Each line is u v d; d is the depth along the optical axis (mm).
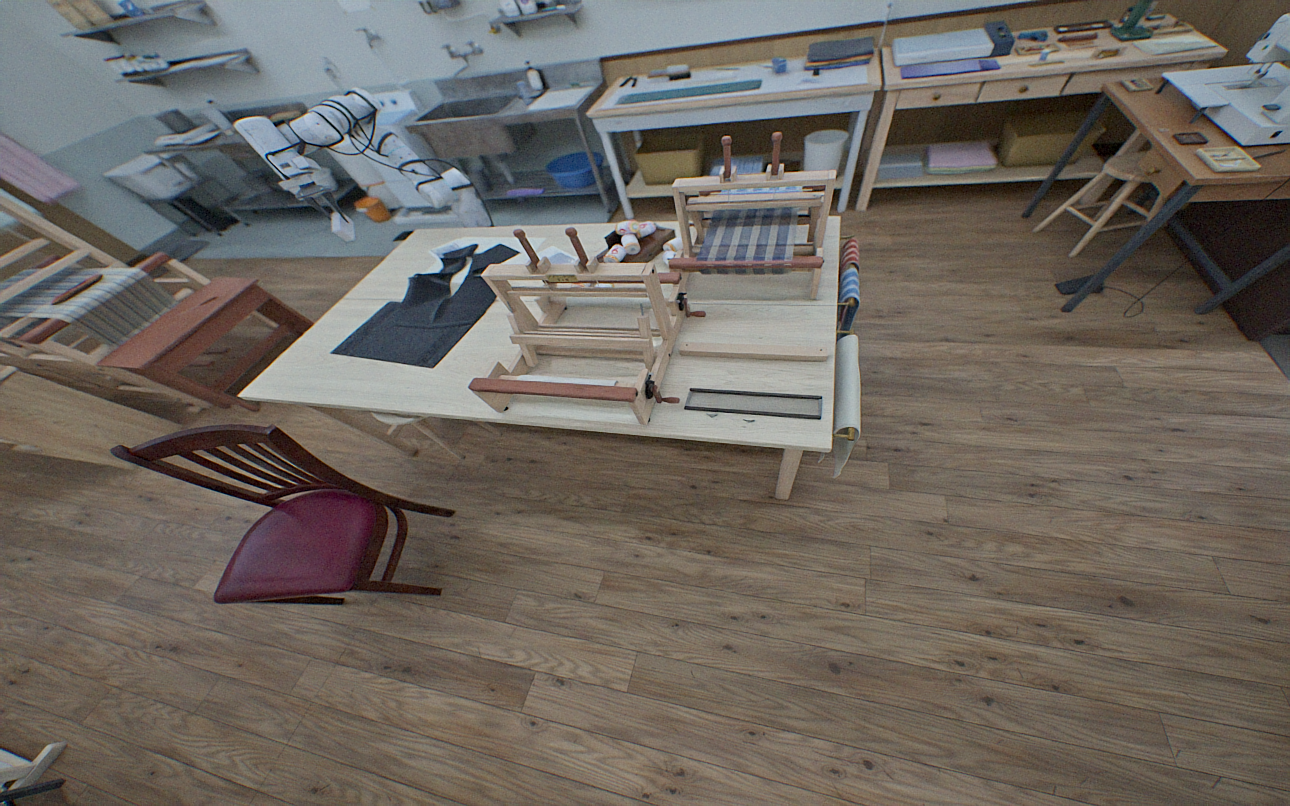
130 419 2195
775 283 1375
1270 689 1114
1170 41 1891
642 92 2500
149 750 1405
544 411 1178
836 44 2360
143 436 2248
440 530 1755
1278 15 1848
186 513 2004
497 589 1570
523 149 3385
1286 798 997
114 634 1678
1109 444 1576
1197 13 2102
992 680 1206
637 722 1264
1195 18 2119
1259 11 1932
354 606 1608
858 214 2732
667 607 1448
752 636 1358
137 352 1996
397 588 1393
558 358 1303
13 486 2292
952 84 2047
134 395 2464
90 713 1505
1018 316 2017
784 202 1199
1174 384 1687
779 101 2237
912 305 2162
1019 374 1818
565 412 1165
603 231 1737
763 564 1489
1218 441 1526
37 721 1514
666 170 2854
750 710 1243
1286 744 1050
